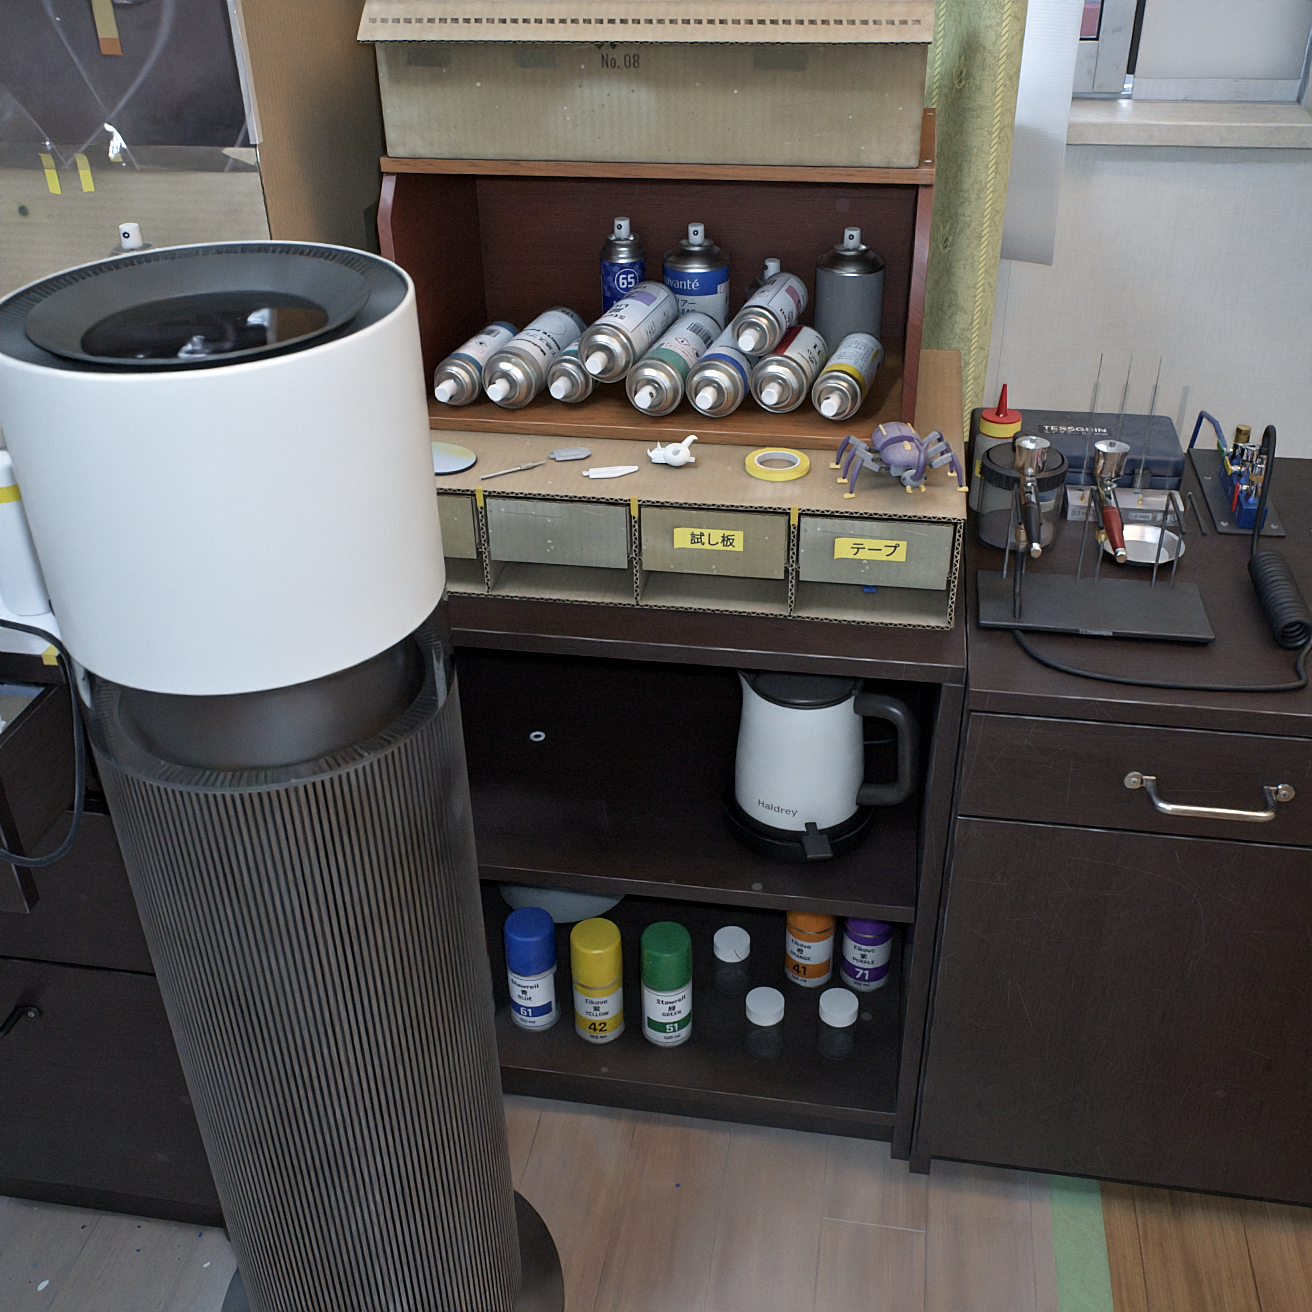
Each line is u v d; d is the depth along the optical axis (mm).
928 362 1402
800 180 1141
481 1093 1097
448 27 1102
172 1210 1394
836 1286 1329
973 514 1352
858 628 1179
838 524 1134
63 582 799
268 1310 1154
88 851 1101
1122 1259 1347
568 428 1263
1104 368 1572
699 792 1435
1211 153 1437
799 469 1184
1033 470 1147
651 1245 1370
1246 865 1142
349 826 879
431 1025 1007
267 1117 1001
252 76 1110
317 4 1217
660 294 1332
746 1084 1449
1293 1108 1273
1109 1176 1361
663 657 1172
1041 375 1589
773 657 1153
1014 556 1279
